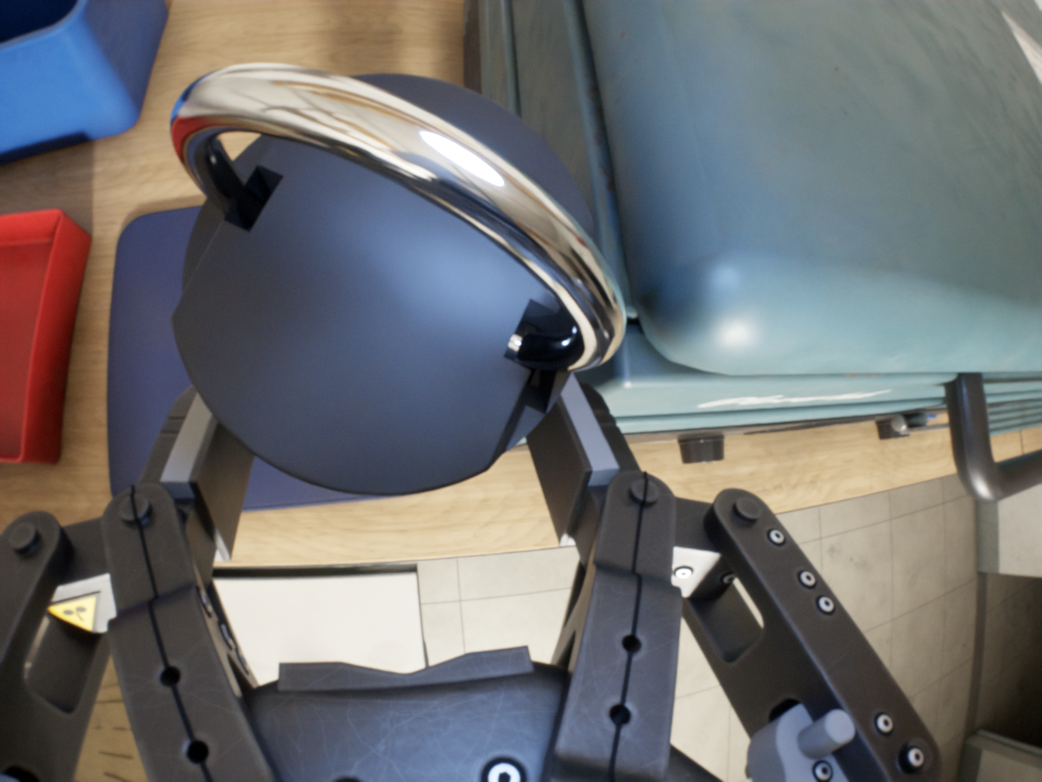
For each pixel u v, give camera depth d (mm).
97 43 248
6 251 301
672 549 72
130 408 318
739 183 95
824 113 105
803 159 100
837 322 100
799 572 71
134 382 321
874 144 109
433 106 53
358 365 50
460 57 432
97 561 56
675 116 100
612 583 60
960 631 1617
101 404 315
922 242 107
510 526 376
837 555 1493
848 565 1499
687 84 99
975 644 1635
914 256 105
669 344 109
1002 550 1570
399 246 52
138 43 314
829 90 108
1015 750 1325
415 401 52
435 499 367
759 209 94
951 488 1694
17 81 228
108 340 319
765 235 93
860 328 102
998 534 1598
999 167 133
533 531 379
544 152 57
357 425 50
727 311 95
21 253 305
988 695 1636
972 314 113
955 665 1589
